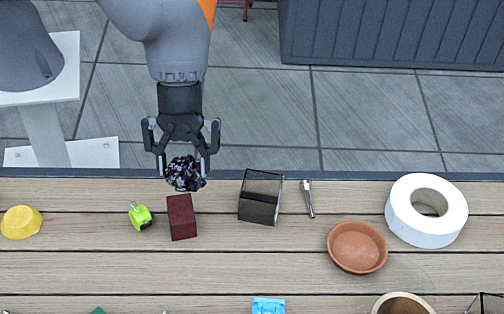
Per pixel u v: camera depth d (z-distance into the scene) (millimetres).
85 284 1023
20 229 1073
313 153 2269
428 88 2583
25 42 1533
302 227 1130
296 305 1013
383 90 2557
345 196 1189
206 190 1183
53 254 1062
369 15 2432
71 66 1686
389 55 2593
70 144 2226
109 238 1091
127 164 2185
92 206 1141
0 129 2279
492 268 1086
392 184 1218
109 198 1156
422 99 2528
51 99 1585
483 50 2571
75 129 2302
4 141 2237
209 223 1126
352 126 2389
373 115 2441
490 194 1211
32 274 1031
